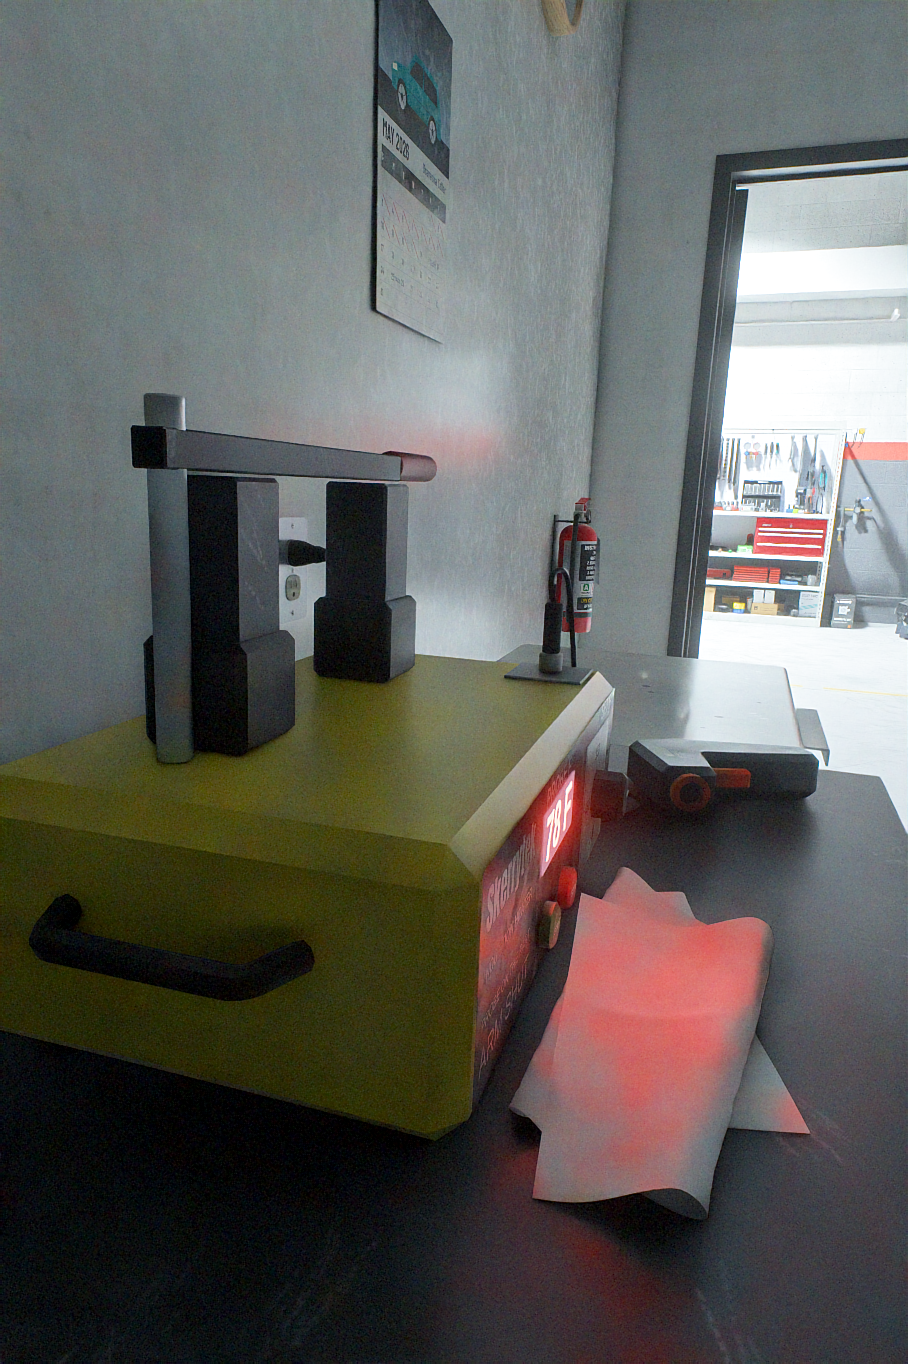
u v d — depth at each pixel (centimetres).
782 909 56.2
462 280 162.1
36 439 70.2
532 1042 41.7
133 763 38.6
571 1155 34.4
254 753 40.6
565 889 47.0
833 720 489.5
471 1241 30.8
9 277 66.5
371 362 128.1
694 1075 37.0
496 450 194.8
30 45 66.6
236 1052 34.1
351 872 31.2
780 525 839.1
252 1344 27.0
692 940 50.2
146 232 80.1
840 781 82.3
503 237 183.5
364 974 31.7
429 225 142.4
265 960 30.8
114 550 80.0
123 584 81.6
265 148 97.0
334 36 109.0
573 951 46.8
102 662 79.9
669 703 132.9
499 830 34.8
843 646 740.1
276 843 32.4
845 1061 41.4
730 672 158.3
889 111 266.7
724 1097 36.1
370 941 31.4
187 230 85.6
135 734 42.9
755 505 890.4
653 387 300.0
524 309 204.9
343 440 121.9
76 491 74.8
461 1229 31.2
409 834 31.8
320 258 110.8
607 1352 27.2
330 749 41.6
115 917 34.7
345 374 120.5
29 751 72.8
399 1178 33.4
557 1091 37.2
